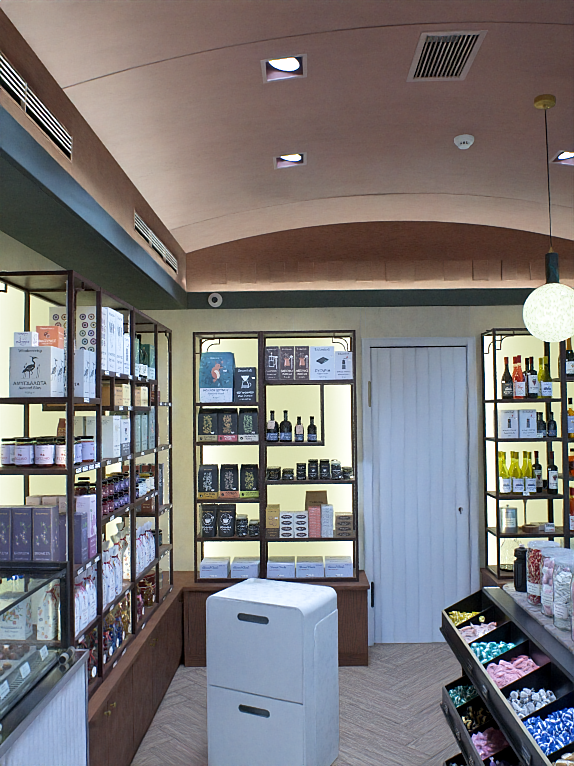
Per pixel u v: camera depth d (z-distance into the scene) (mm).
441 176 4320
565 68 2894
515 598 2750
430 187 4538
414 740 3431
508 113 3370
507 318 4960
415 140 3735
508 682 2144
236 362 4943
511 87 3097
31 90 2291
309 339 4942
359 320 4976
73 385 2564
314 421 4917
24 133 2054
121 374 3251
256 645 3010
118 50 2440
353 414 4895
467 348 4951
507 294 4927
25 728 1788
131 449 3461
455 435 4936
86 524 2732
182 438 4960
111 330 3133
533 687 2099
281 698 2944
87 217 2671
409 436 4941
